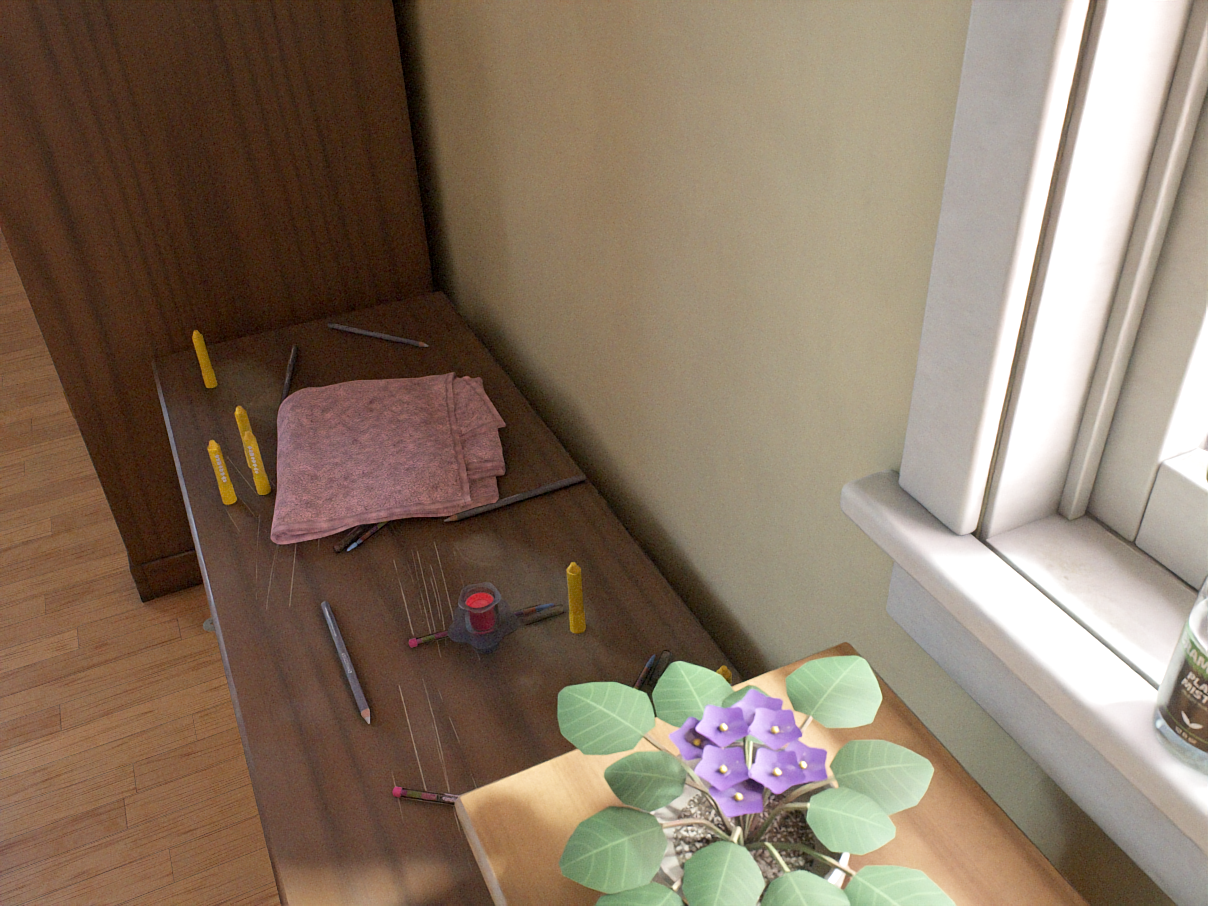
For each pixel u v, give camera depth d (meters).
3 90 1.353
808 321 0.808
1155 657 0.599
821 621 0.923
